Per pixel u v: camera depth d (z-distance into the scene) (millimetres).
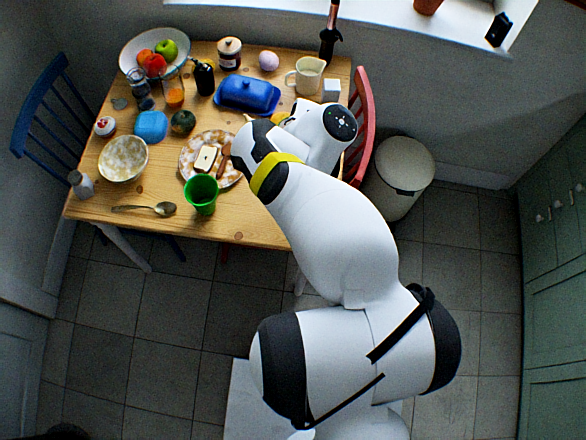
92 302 1655
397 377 373
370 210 444
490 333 1776
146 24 1251
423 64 1340
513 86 1350
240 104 1177
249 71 1250
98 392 1519
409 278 1837
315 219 438
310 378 361
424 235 1918
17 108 1168
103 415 1485
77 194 1009
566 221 1486
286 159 541
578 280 1362
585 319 1274
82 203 1044
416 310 396
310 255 419
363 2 1203
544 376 1448
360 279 399
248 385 935
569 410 1230
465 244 1922
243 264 1789
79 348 1575
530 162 1788
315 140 691
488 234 1954
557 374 1362
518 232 1976
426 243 1904
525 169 1851
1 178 1151
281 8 1156
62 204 1640
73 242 1739
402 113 1616
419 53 1293
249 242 1054
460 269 1875
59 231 1623
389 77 1430
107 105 1164
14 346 1294
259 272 1784
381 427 376
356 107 1620
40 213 1458
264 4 1158
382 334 380
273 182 521
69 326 1602
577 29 1020
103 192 1061
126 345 1609
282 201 515
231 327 1689
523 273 1870
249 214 1079
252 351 391
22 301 1329
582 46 1078
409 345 380
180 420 1525
